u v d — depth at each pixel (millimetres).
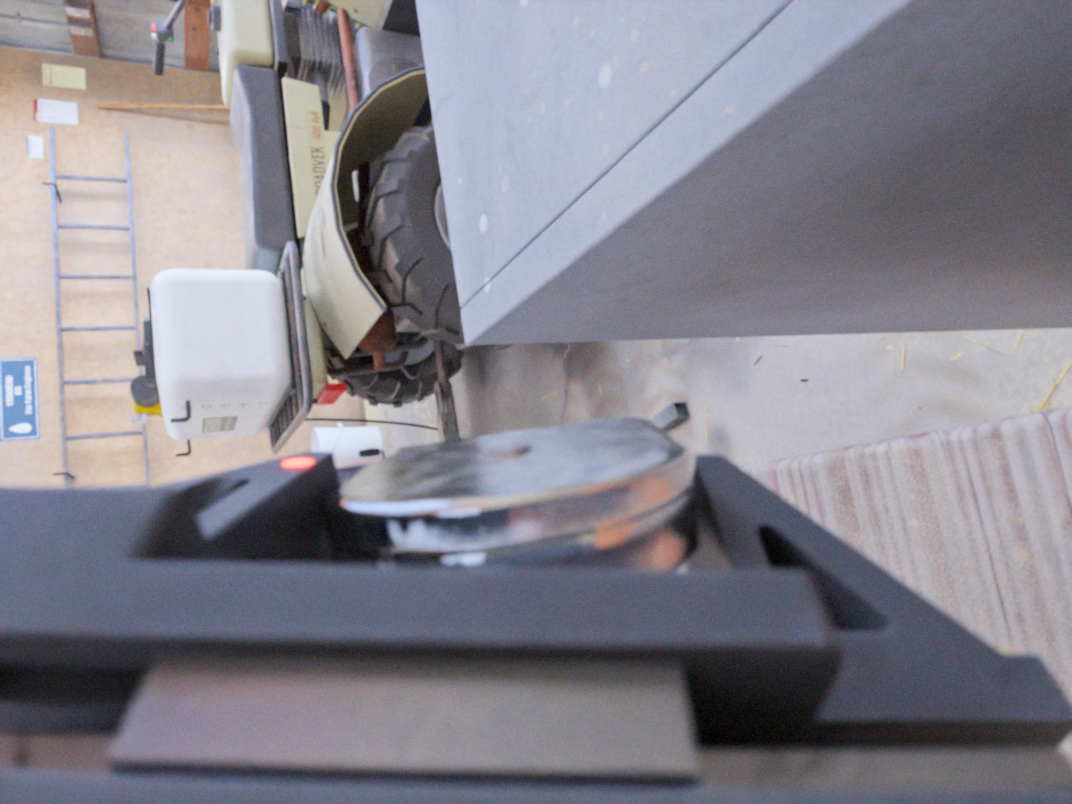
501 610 51
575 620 51
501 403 2521
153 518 60
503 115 347
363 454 2130
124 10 3843
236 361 1590
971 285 461
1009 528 164
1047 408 931
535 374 2268
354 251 1914
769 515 95
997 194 294
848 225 305
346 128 1591
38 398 3580
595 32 270
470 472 98
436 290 1630
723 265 335
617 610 51
